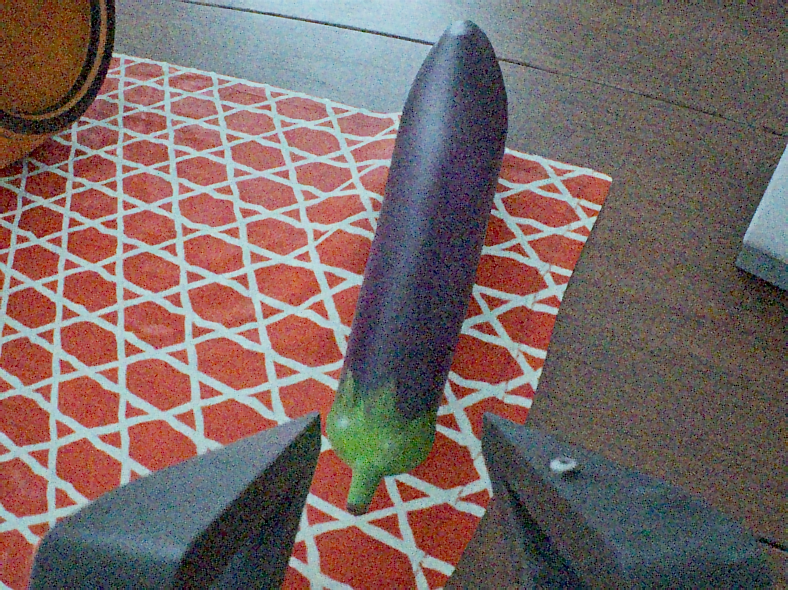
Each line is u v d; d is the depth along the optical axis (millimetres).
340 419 167
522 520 115
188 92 340
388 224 213
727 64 322
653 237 248
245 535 90
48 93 275
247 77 345
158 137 316
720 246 242
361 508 157
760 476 183
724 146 280
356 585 174
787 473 182
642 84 314
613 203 261
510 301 233
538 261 244
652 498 83
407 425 166
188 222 274
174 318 241
